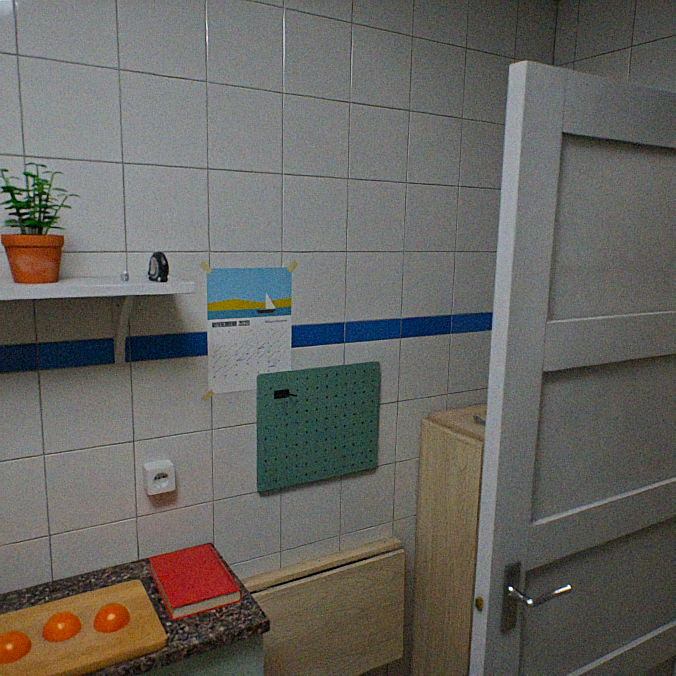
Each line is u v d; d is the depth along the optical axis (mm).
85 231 1409
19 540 1446
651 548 1569
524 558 1295
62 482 1474
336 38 1646
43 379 1415
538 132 1116
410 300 1916
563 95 1133
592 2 1914
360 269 1804
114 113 1400
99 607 1359
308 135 1651
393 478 1999
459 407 2097
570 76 1134
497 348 1184
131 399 1527
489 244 2045
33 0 1286
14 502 1427
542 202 1150
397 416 1967
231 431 1678
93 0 1341
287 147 1626
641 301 1378
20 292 1161
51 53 1318
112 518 1550
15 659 1188
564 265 1230
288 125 1617
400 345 1926
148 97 1431
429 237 1913
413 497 2057
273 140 1603
